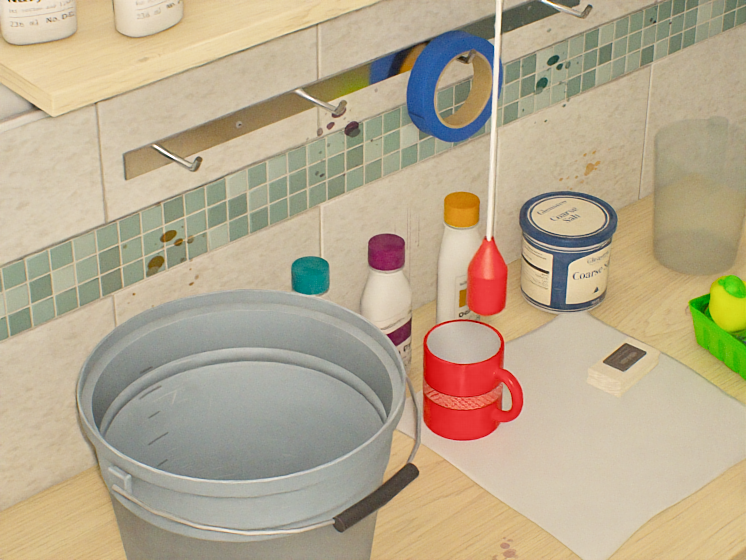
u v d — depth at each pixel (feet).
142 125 5.381
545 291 6.523
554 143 6.770
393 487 4.706
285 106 5.724
